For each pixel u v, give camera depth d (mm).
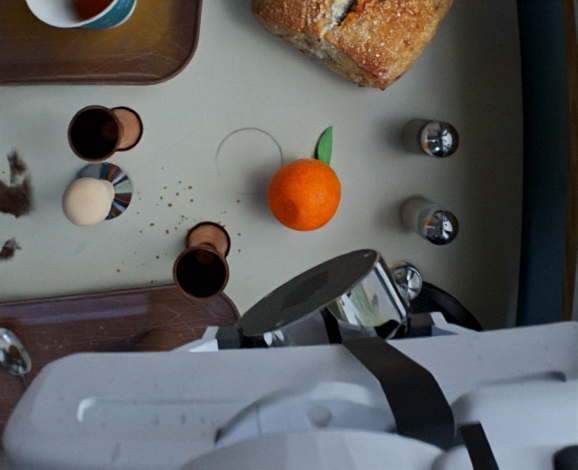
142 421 160
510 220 617
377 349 180
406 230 610
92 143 492
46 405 164
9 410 614
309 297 254
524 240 693
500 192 610
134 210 584
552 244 619
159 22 545
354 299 236
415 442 97
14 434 147
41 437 145
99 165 560
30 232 579
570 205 553
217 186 586
